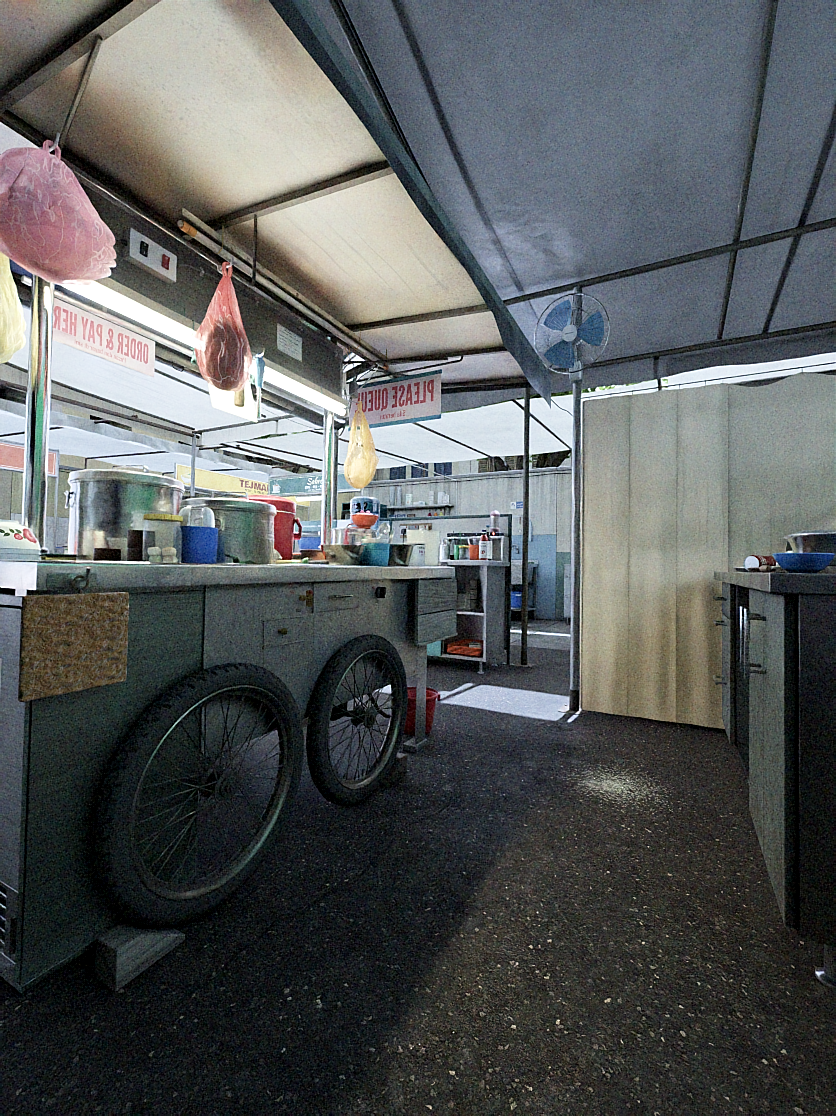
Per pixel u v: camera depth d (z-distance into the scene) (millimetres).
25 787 842
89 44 1021
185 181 1436
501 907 1144
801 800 940
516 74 1788
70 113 1125
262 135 1244
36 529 1294
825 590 910
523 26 1656
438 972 959
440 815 1564
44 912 867
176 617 1094
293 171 1357
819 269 2657
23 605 775
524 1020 861
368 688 1670
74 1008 869
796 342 3264
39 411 1300
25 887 842
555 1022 858
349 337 2239
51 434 6610
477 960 990
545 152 2042
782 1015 879
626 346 3570
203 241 1545
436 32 1711
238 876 1166
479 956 1000
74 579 842
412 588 2060
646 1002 901
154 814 1050
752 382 4061
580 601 2685
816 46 1625
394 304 2058
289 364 2070
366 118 1097
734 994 921
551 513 7506
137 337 2013
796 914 949
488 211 2358
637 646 2557
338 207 1487
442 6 1641
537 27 1653
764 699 1181
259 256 1793
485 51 1738
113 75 1114
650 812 1605
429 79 1845
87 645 857
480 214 2374
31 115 1249
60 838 890
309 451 7351
